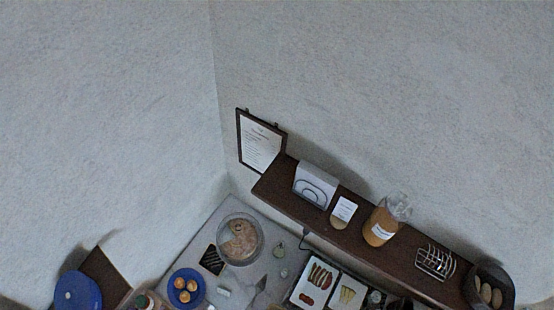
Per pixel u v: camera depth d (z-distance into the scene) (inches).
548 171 13.65
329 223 31.42
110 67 19.93
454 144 20.75
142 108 26.32
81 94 18.15
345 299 44.45
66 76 15.86
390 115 23.77
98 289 22.81
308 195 32.97
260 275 49.64
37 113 14.33
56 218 19.57
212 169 48.73
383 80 21.87
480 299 21.12
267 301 46.38
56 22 12.58
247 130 39.77
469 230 25.31
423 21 16.00
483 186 20.78
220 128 44.61
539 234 17.20
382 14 17.84
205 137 41.52
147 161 30.91
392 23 17.83
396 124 23.95
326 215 32.11
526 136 14.43
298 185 32.83
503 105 14.98
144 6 19.89
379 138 26.42
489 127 17.10
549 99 10.84
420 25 16.38
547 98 10.98
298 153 36.63
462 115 18.51
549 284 17.73
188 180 42.44
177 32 25.61
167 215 40.64
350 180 33.65
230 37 29.34
